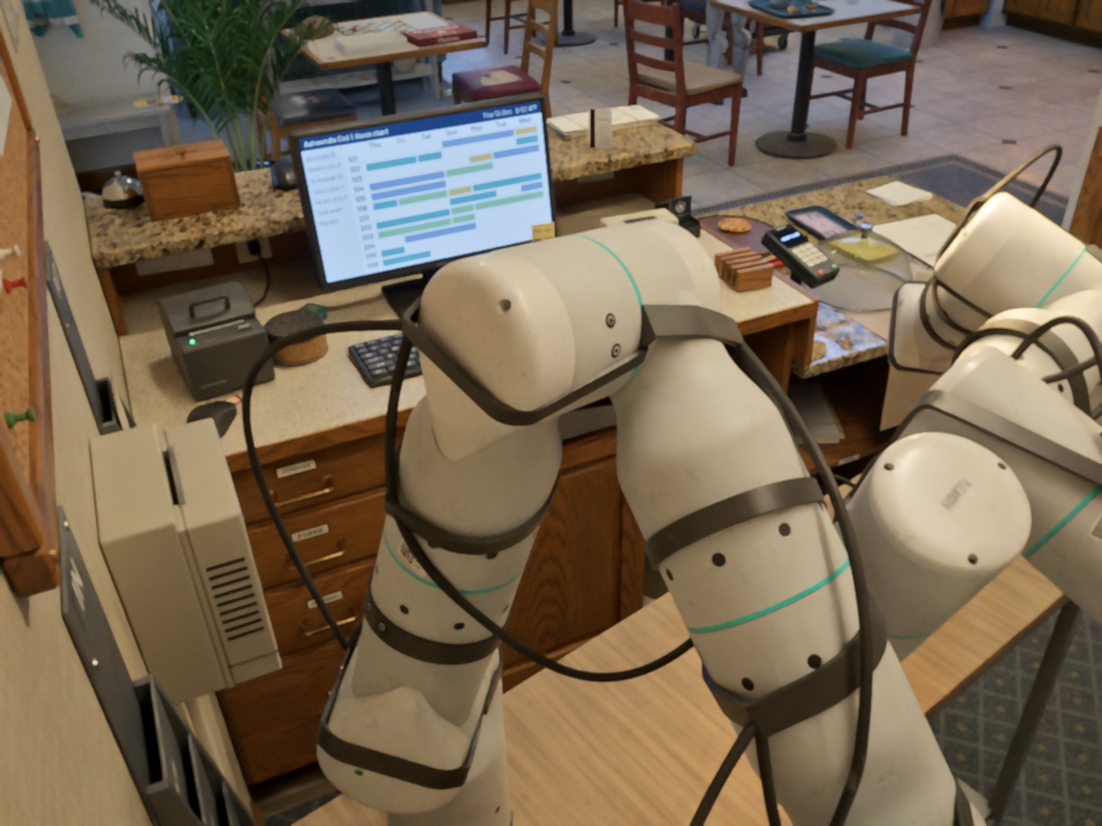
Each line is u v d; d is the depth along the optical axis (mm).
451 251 1864
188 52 3767
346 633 1833
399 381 554
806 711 514
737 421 532
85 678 581
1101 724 2124
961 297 931
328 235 1756
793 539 525
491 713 881
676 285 569
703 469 525
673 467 530
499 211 1875
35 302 674
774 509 519
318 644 1818
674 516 535
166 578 839
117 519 820
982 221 882
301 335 612
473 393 515
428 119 1754
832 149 5275
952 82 6368
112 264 1741
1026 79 6377
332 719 741
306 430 1548
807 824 557
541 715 1237
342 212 1751
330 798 2025
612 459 1903
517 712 1242
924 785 535
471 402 527
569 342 506
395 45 4384
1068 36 7208
